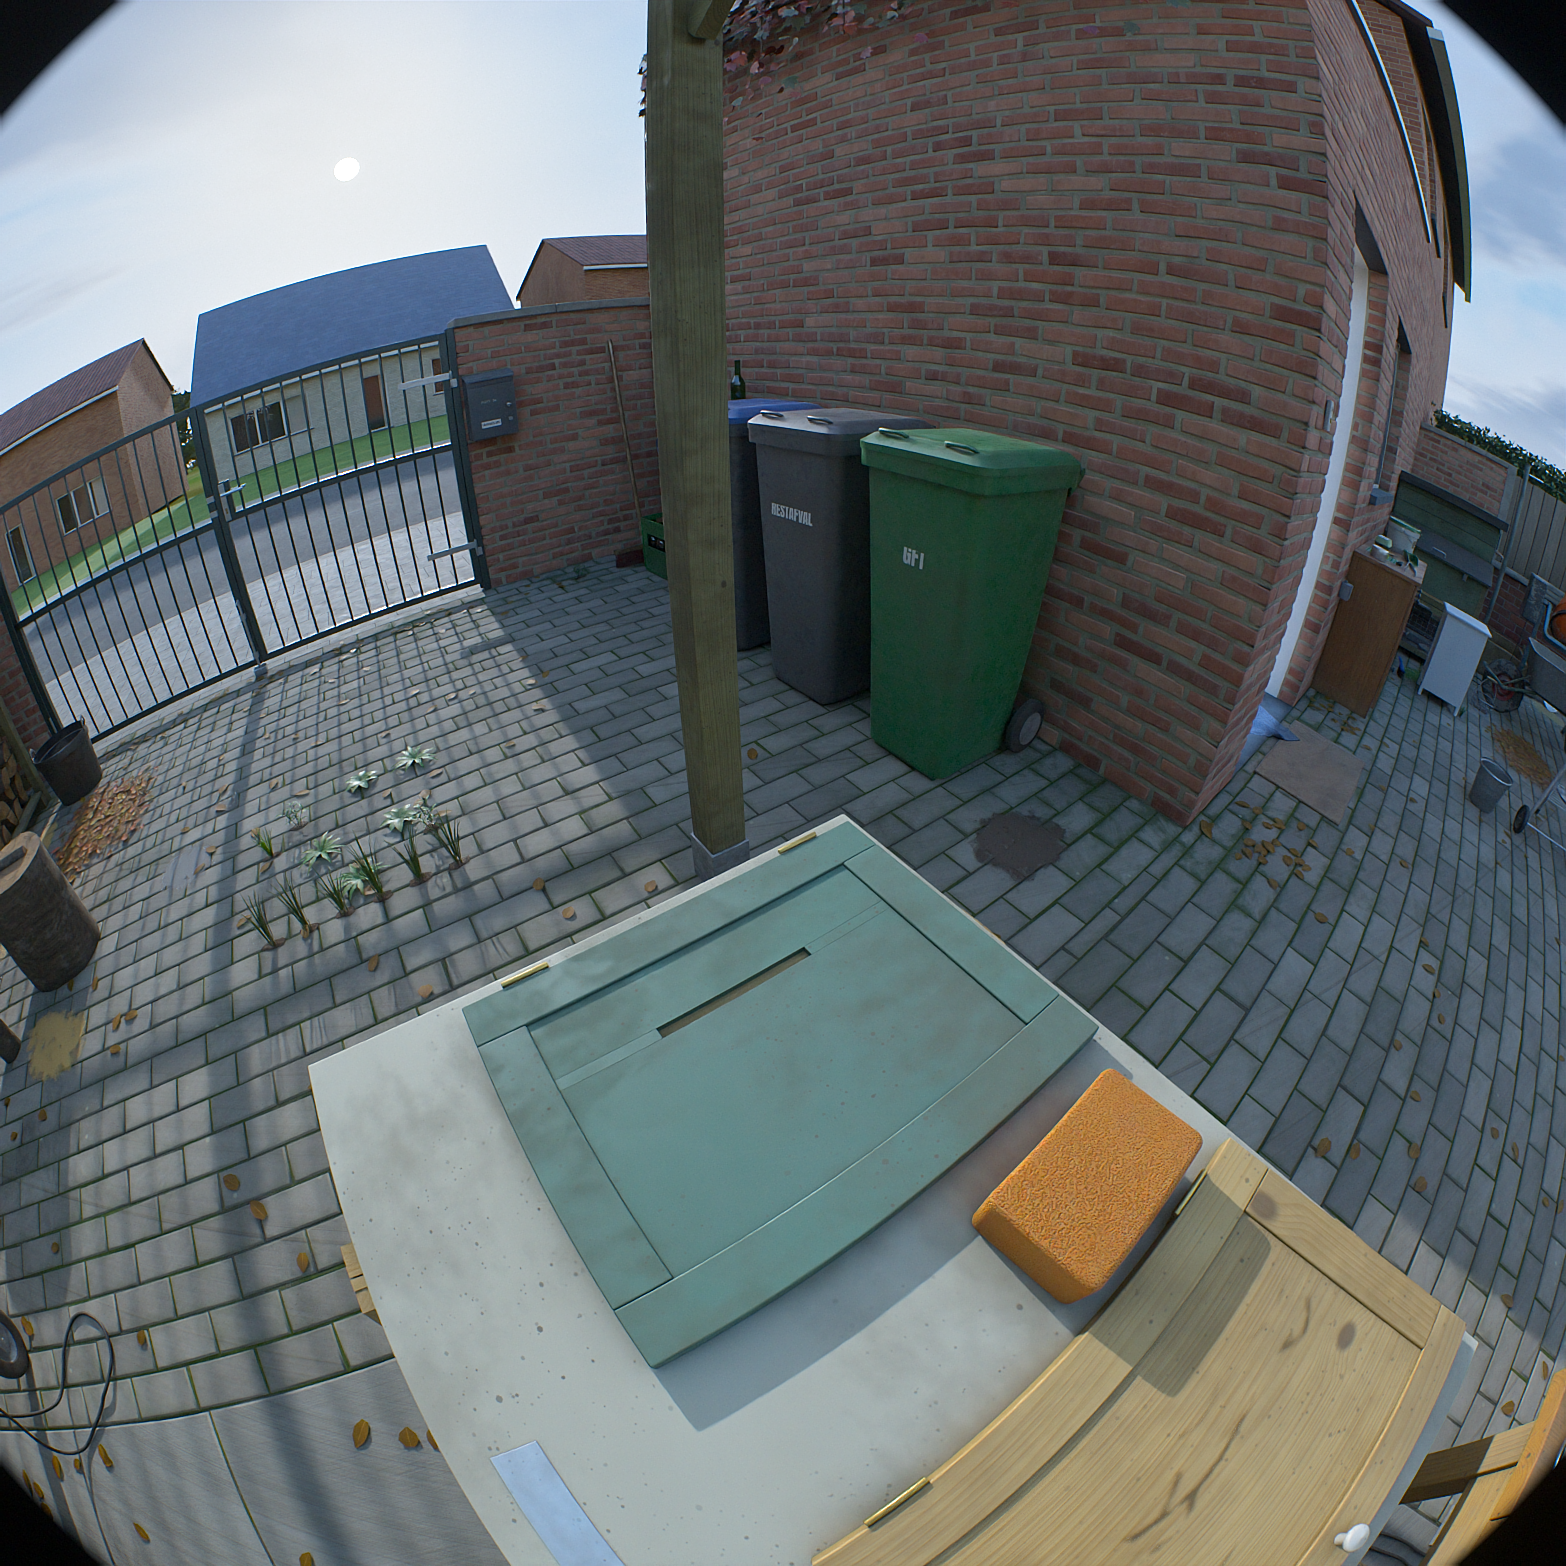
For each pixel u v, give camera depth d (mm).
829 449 1842
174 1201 882
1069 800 2053
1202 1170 405
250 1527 343
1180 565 1627
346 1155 436
